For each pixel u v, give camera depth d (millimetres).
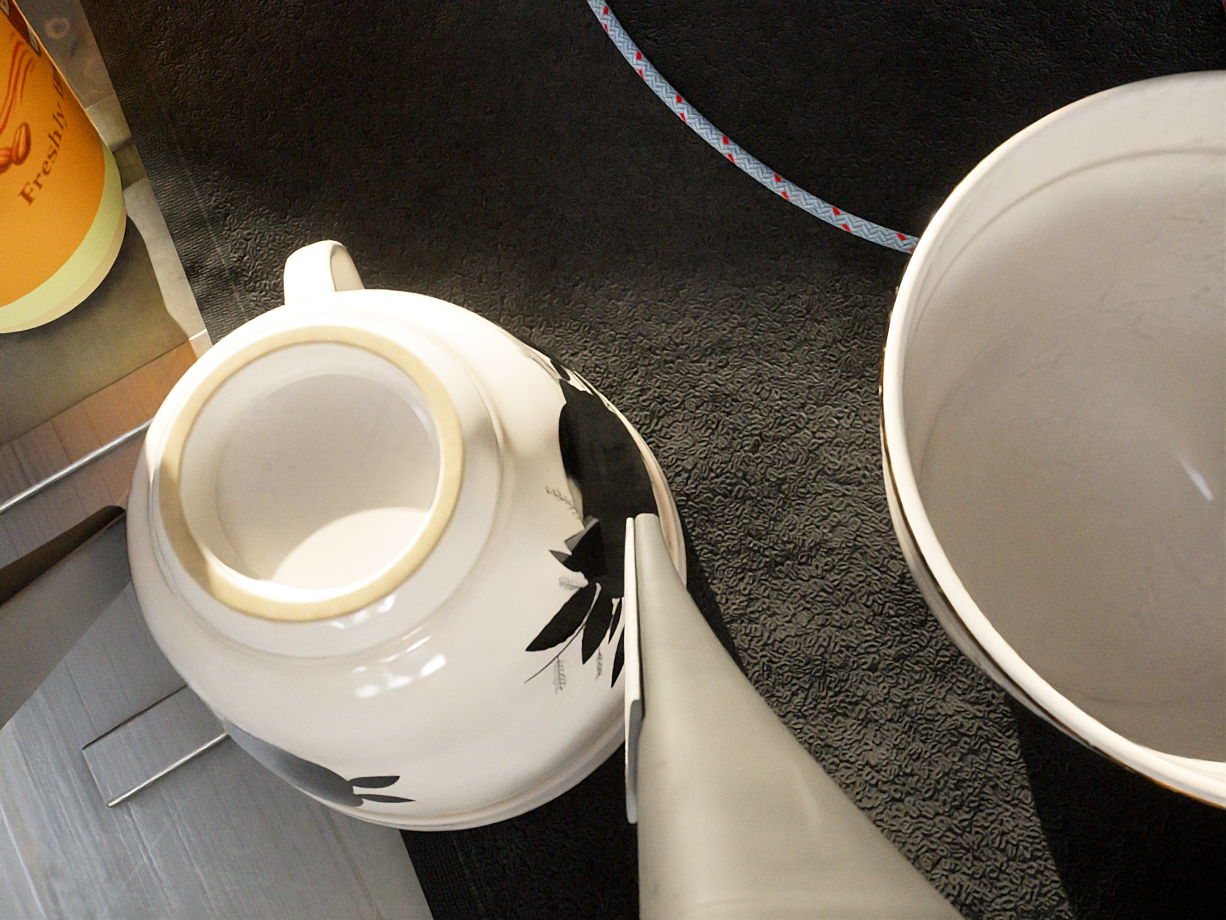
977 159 203
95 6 227
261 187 211
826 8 215
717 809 79
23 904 179
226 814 181
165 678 189
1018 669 107
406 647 118
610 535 141
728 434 190
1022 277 150
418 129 213
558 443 130
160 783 183
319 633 114
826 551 183
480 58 217
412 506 121
